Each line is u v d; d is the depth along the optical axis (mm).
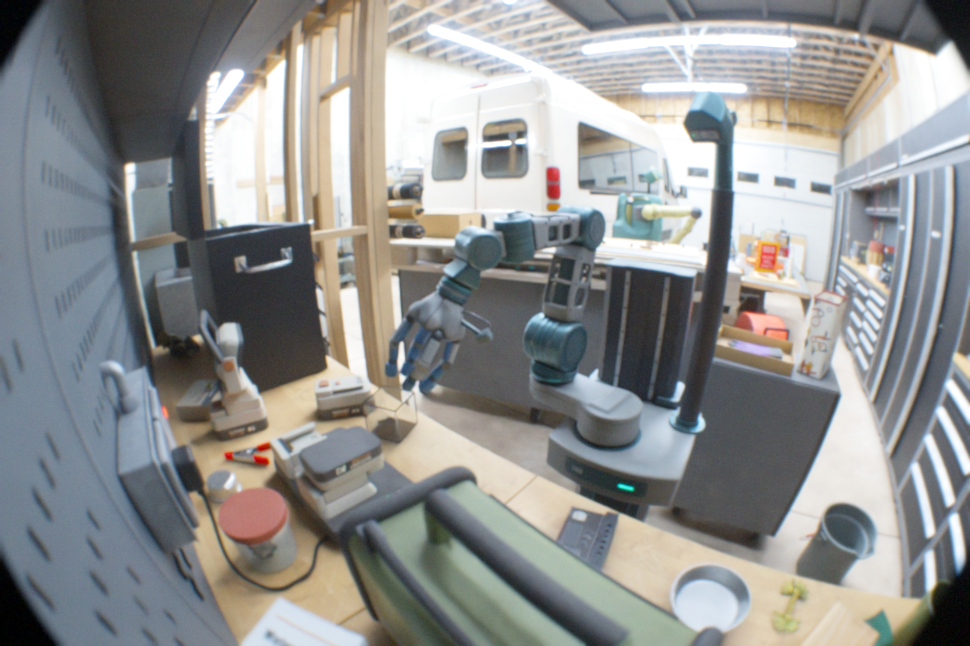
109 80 292
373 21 1496
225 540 427
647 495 661
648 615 200
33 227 114
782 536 1243
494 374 2319
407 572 232
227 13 269
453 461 663
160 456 239
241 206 4573
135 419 269
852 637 150
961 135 616
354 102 1726
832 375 1043
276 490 554
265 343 855
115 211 574
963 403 656
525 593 194
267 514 400
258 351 843
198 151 630
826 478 1504
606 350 953
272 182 4824
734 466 1242
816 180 6070
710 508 1336
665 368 864
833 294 1081
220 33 309
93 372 223
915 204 1415
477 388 2404
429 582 243
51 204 149
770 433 1126
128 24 196
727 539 1327
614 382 954
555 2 1667
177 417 717
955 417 711
